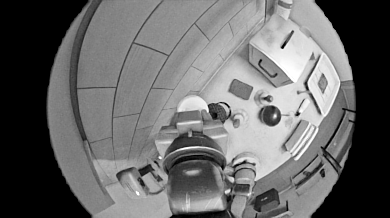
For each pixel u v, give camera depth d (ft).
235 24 0.829
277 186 3.260
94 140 0.518
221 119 1.175
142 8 0.248
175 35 0.558
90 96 0.339
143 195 0.495
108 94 0.471
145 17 0.309
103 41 0.228
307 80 0.850
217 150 0.229
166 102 1.170
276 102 1.163
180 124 0.296
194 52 0.845
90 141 0.469
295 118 1.021
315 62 0.684
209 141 0.249
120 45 0.334
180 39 0.622
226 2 0.489
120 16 0.200
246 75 1.327
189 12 0.449
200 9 0.466
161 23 0.410
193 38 0.690
